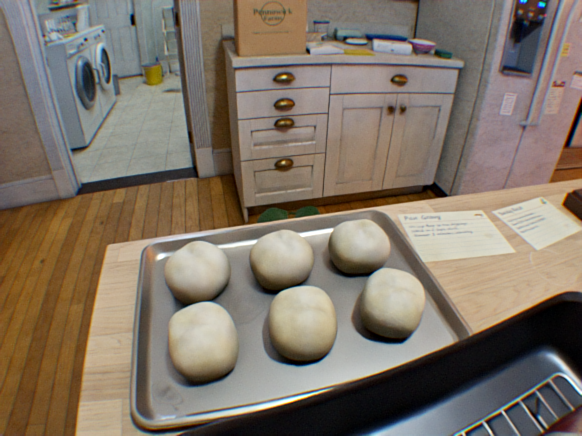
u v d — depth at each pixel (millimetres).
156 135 2998
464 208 522
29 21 1503
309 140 1751
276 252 362
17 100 1714
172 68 5002
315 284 393
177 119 3313
